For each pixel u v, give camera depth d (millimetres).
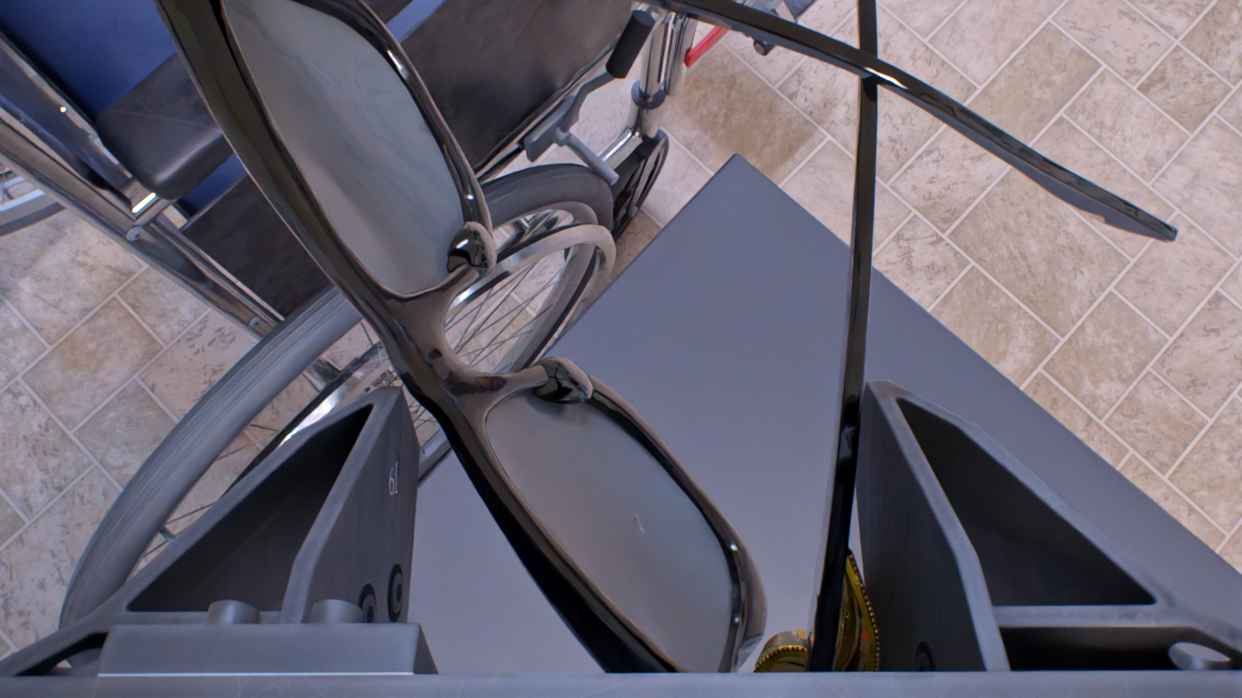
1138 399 1226
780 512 403
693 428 410
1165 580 401
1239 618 399
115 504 603
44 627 1124
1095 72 1330
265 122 122
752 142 1291
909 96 113
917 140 1299
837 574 123
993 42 1336
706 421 411
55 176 403
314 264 672
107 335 1205
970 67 1326
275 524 120
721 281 425
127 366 1197
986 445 115
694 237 429
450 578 393
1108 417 1220
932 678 63
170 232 509
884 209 1275
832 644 124
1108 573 105
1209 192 1294
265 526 118
